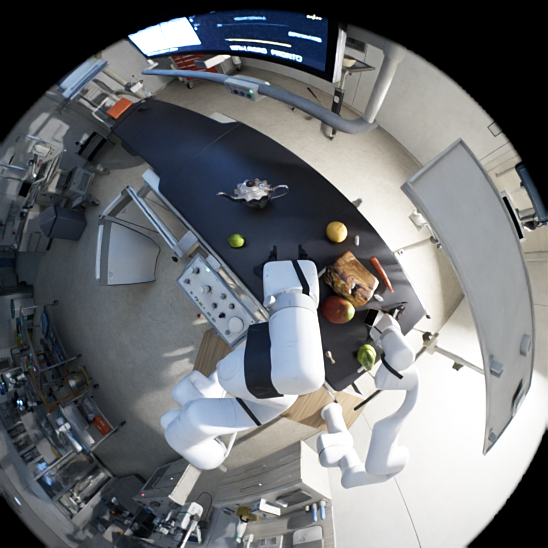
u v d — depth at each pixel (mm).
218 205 746
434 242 712
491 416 145
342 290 631
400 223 1329
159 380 1991
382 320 556
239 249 762
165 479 1574
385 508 533
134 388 2102
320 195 670
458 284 1265
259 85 275
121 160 1677
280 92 275
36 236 1674
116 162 1694
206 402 340
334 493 908
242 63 952
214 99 1341
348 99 981
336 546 468
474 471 249
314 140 1321
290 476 958
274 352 229
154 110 684
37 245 1807
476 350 771
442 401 826
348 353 750
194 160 724
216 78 284
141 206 889
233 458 2009
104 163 1729
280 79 1132
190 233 856
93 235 1907
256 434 1887
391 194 1291
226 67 928
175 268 1754
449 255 148
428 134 649
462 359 368
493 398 143
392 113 765
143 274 1600
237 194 614
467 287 141
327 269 640
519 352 113
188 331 1825
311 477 954
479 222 120
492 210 101
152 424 2157
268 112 1313
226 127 666
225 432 305
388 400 1336
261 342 253
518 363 114
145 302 1870
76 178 1290
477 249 131
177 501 1197
